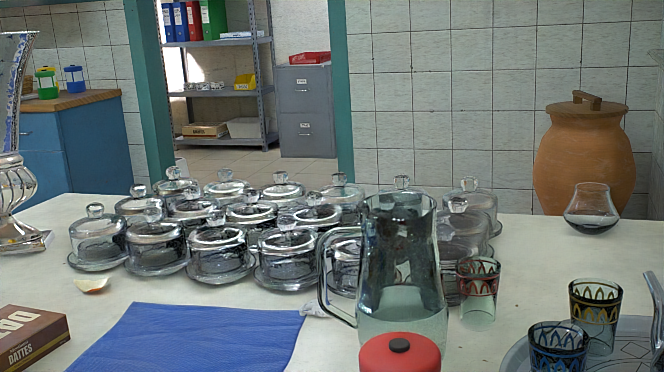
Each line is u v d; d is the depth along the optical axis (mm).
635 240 1099
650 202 2201
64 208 1499
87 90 2857
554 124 2002
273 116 5545
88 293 1032
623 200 1953
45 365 826
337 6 2425
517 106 2319
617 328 812
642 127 2202
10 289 1067
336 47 2472
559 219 1221
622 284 943
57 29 2878
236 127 5362
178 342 860
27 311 892
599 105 1914
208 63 5604
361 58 2457
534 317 866
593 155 1902
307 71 4780
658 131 2080
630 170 1936
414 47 2379
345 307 929
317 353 813
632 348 771
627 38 2139
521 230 1178
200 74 5661
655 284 692
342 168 2610
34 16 2899
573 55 2208
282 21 5269
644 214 2282
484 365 763
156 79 2853
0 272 1142
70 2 2815
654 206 2108
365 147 2557
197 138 5503
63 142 2554
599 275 977
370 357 587
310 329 873
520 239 1137
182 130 5526
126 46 2786
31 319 867
